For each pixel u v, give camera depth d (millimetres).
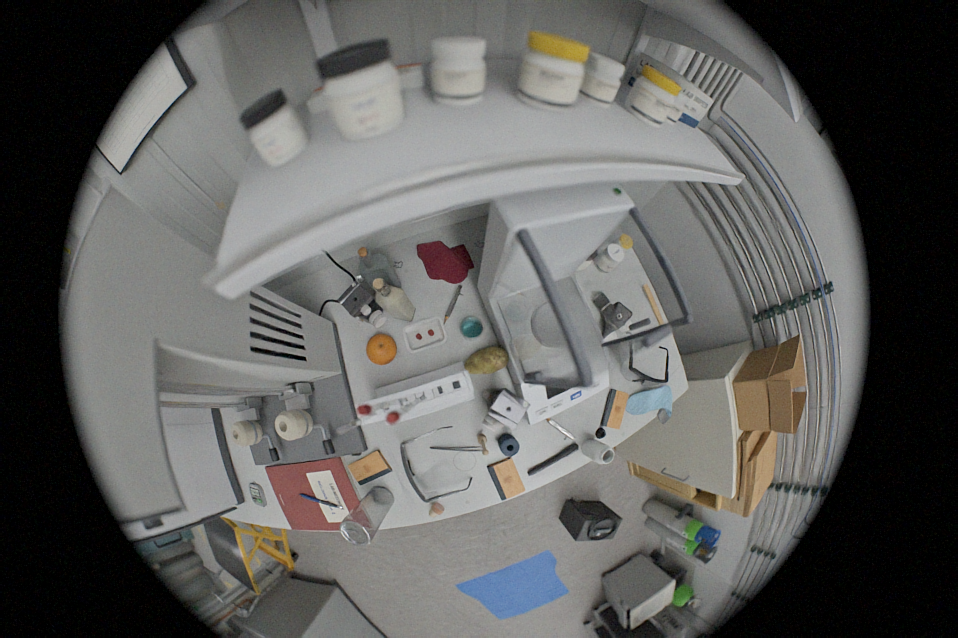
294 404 398
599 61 122
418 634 669
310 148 148
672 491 729
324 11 77
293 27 80
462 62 118
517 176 136
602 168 144
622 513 1067
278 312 311
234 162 211
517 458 459
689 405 581
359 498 415
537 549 1024
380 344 468
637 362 518
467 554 1025
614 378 508
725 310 582
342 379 473
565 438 470
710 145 202
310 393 429
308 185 132
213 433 384
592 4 102
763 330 395
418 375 502
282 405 448
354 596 811
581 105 174
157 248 89
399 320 547
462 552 1030
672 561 676
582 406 491
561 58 107
